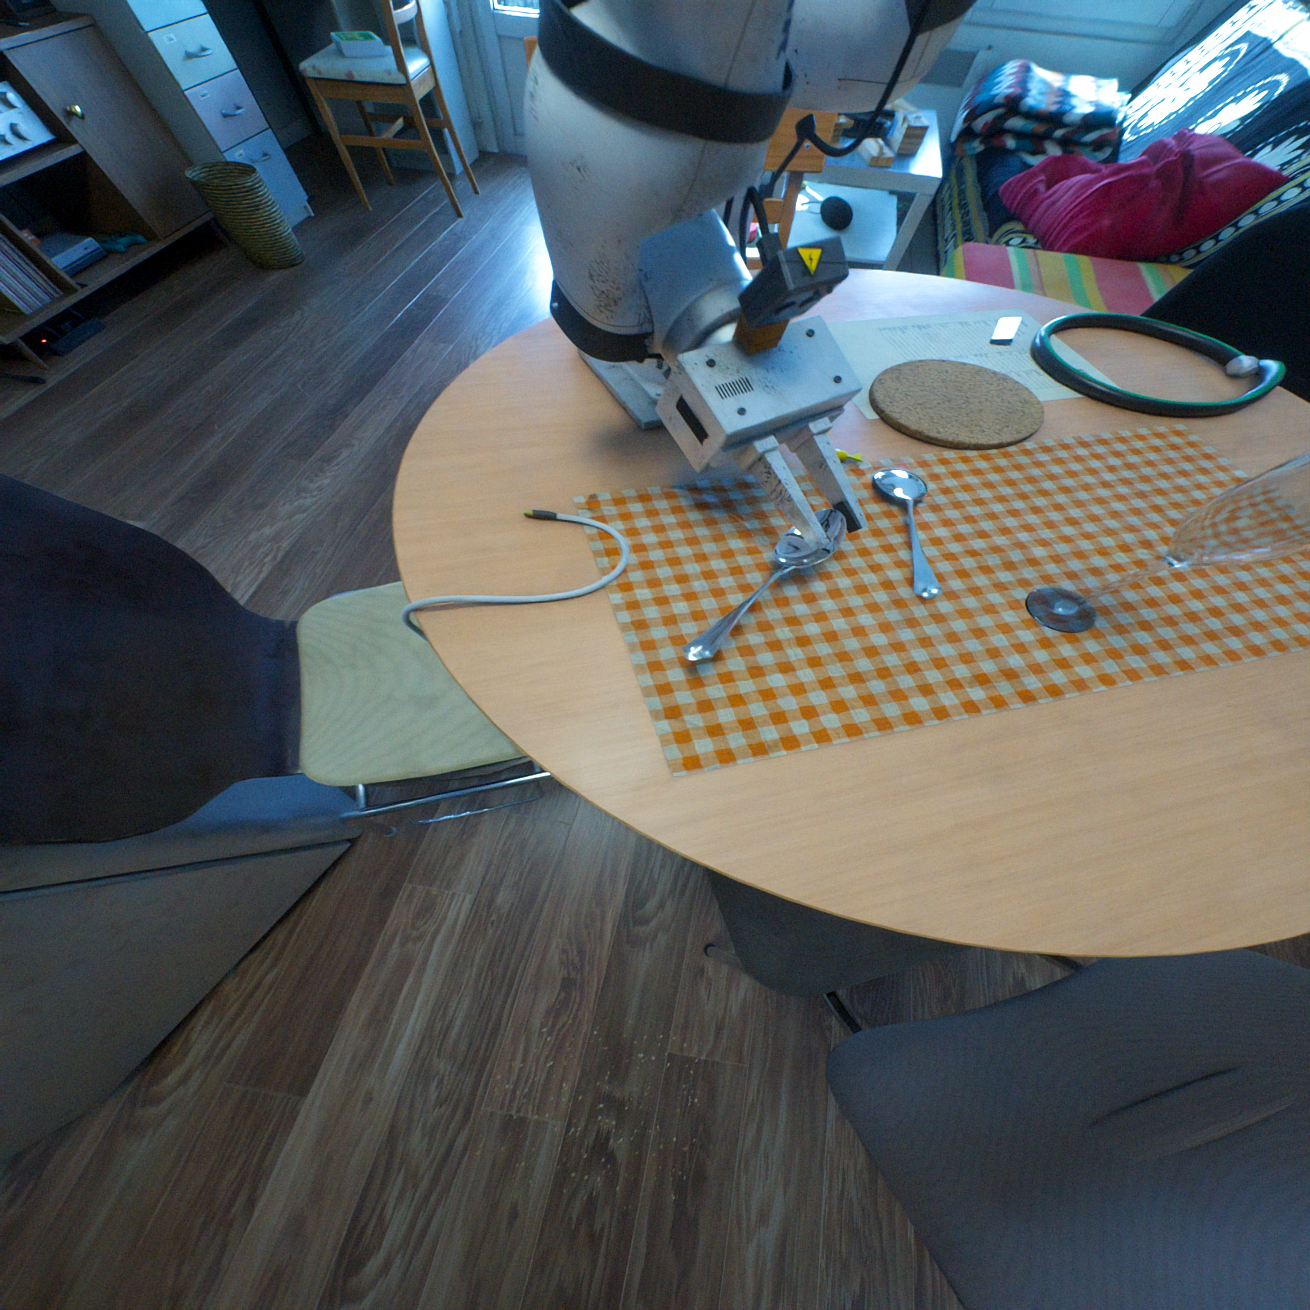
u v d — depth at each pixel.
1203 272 0.686
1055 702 0.343
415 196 2.257
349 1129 0.732
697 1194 0.715
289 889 0.791
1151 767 0.323
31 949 0.444
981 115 1.793
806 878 0.281
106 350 1.605
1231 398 0.534
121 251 1.642
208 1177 0.701
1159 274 1.261
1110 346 0.575
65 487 1.313
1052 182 1.465
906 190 1.561
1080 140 1.761
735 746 0.316
